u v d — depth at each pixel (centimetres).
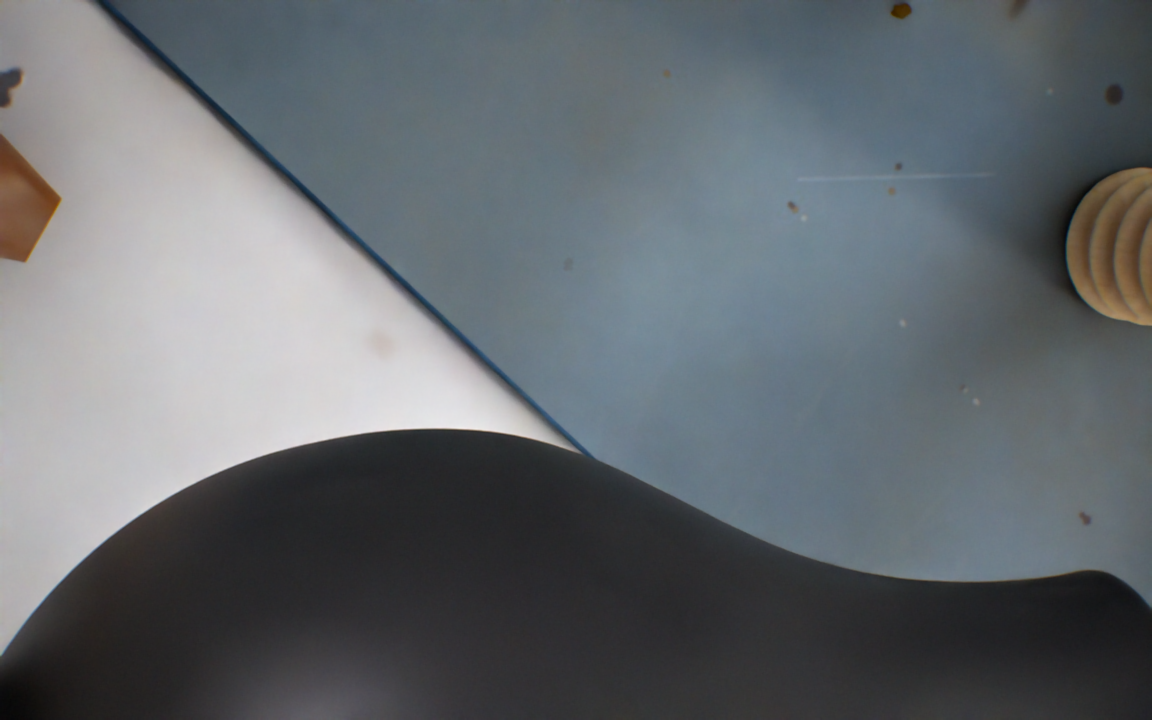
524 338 20.4
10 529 19.4
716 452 21.3
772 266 21.1
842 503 21.9
